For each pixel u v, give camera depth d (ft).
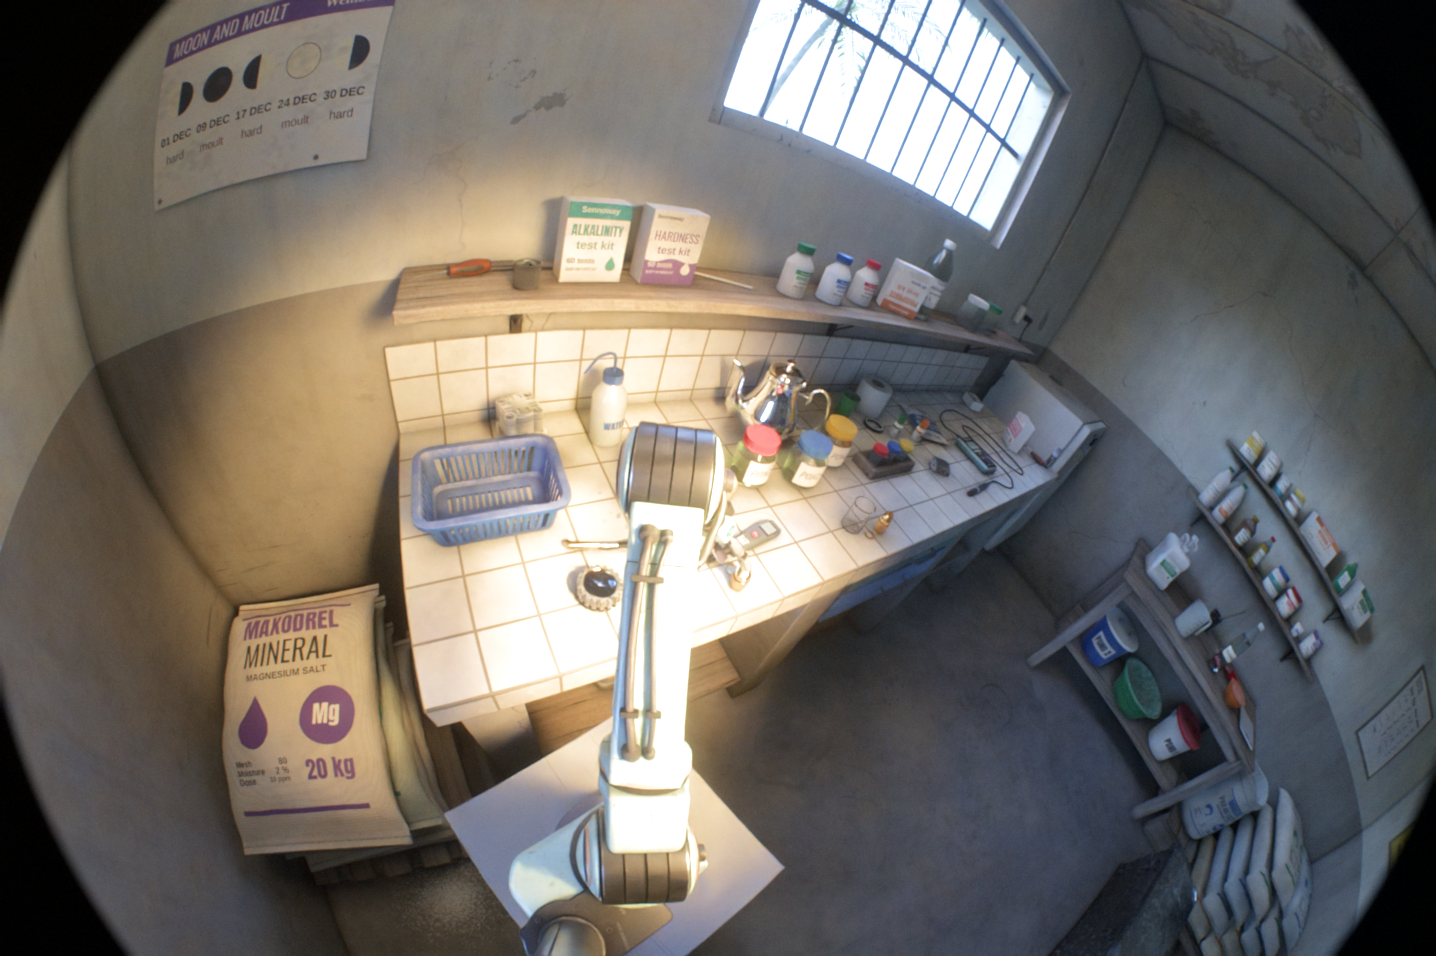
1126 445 5.934
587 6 1.250
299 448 2.116
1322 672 2.491
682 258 2.338
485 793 1.537
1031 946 2.982
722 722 4.623
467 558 2.110
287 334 1.635
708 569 2.550
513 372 2.712
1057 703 5.986
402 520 2.112
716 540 2.103
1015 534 8.166
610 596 2.127
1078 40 2.015
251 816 1.240
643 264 2.245
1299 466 3.108
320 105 0.932
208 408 1.482
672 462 0.892
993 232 4.093
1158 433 5.375
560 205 2.096
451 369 2.441
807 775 4.405
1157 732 4.743
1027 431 5.027
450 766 3.118
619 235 2.056
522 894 0.930
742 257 2.961
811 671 5.395
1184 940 2.201
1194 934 2.215
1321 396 2.529
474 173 1.705
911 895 3.529
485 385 2.662
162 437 1.284
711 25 1.573
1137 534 5.953
